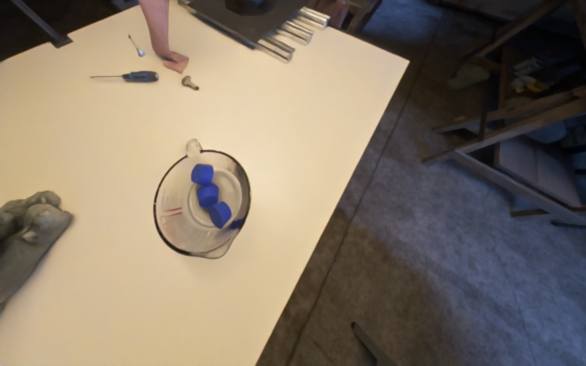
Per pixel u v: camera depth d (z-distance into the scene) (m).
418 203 1.085
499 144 1.028
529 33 2.119
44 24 0.496
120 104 0.433
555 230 1.025
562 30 1.960
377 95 0.468
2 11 2.105
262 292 0.260
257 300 0.255
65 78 0.474
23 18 2.038
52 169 0.347
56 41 0.537
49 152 0.365
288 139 0.393
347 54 0.555
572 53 1.929
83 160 0.358
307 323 0.805
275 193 0.333
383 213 1.051
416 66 1.756
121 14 0.647
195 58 0.529
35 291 0.255
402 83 1.626
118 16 0.639
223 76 0.492
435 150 1.277
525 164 0.962
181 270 0.271
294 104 0.446
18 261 0.229
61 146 0.372
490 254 0.957
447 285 0.886
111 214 0.308
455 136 1.342
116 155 0.365
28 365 0.220
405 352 0.766
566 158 0.987
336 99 0.458
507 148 1.011
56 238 0.288
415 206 1.076
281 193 0.333
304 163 0.365
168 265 0.274
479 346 0.780
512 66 1.355
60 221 0.271
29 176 0.339
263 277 0.269
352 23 1.161
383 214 1.048
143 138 0.386
